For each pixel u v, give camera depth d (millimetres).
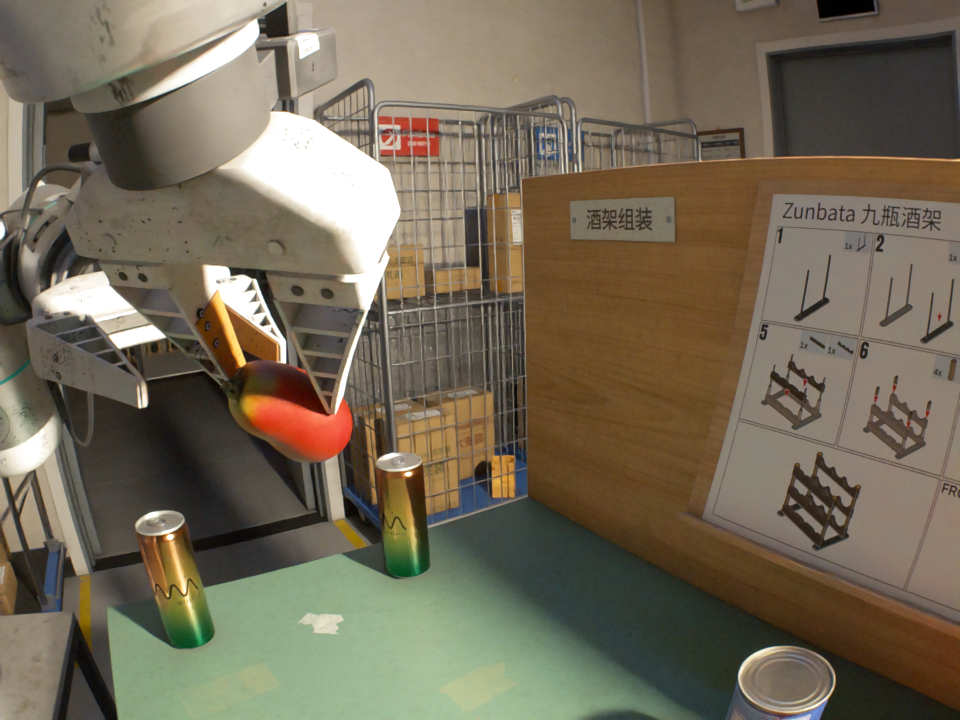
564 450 835
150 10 106
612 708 475
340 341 235
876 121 2329
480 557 757
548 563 735
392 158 2440
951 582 307
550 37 2738
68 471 1985
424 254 2597
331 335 221
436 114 2505
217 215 175
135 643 550
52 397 453
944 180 351
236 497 2798
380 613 641
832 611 488
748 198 527
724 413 516
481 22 2529
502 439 2947
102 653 1544
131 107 137
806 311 459
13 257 352
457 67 2513
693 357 620
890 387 384
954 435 331
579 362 781
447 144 2560
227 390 251
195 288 233
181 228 182
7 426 393
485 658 561
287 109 2224
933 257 360
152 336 331
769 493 462
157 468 3147
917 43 1981
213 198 170
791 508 442
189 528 2464
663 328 650
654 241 639
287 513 2637
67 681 668
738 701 343
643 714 462
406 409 2396
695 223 588
